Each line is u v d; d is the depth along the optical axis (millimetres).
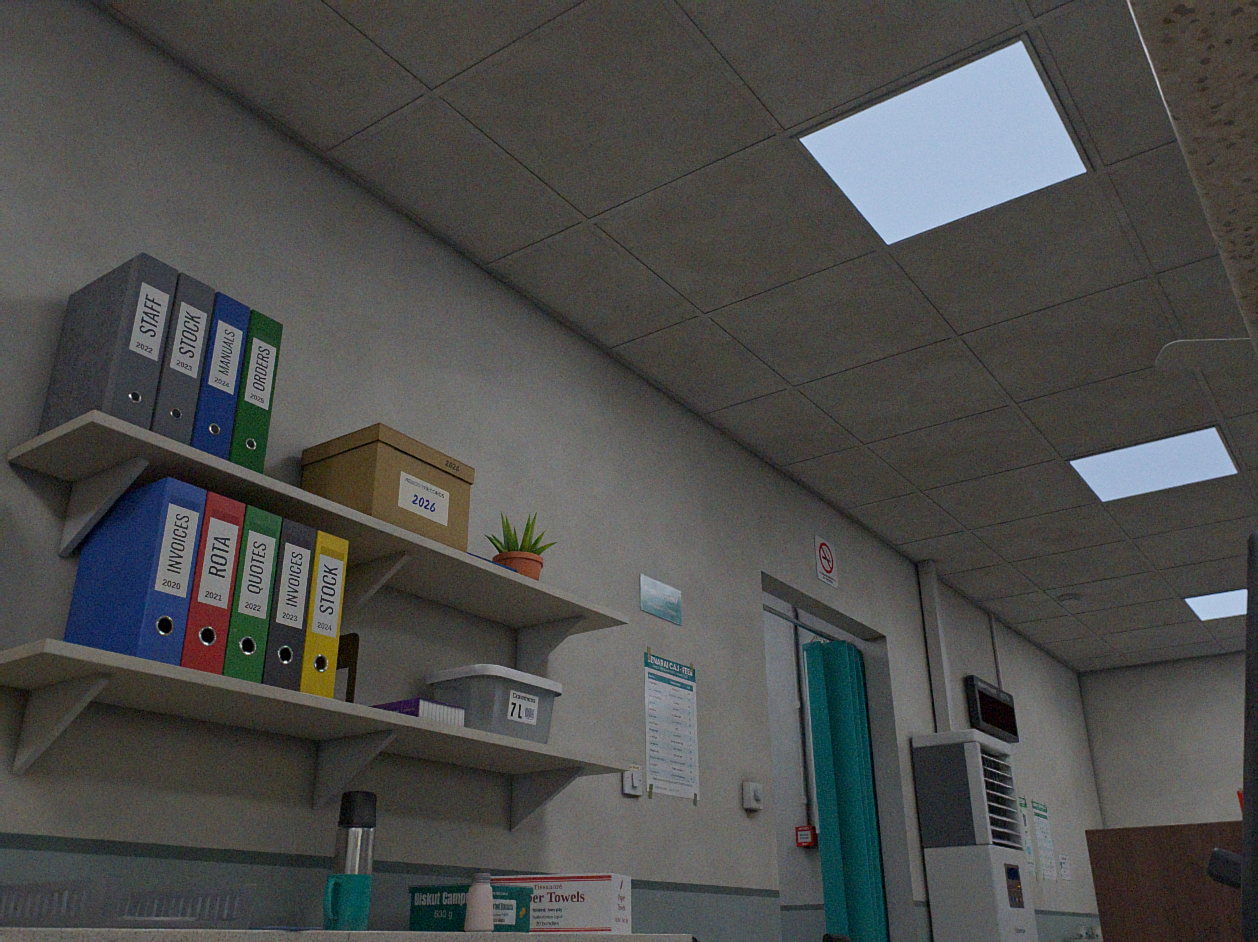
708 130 2665
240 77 2491
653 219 2988
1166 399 3998
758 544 4240
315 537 2101
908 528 5212
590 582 3264
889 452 4409
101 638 1823
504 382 3149
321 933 1741
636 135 2679
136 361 1875
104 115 2248
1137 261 3189
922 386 3891
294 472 2436
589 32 2377
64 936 1422
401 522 2309
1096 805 7558
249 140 2560
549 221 2993
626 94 2550
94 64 2257
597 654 3208
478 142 2698
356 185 2829
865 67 2478
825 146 2710
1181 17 232
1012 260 3180
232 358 2044
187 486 1894
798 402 3998
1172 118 263
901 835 4765
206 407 1970
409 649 2596
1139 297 3367
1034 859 6137
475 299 3129
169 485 1865
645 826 3202
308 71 2476
